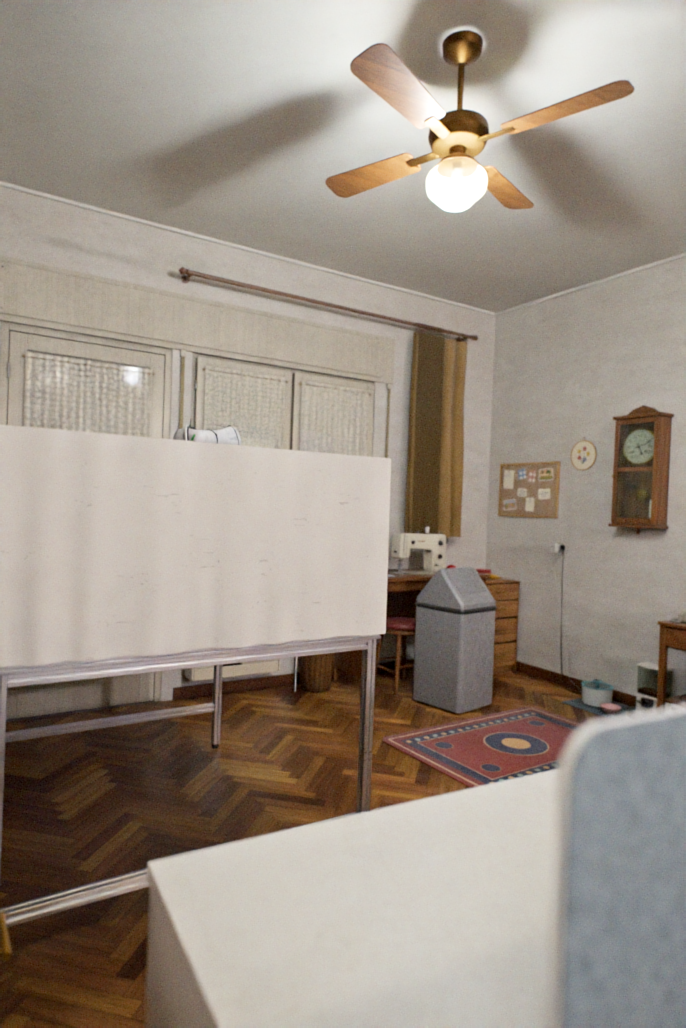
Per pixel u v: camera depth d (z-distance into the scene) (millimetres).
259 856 852
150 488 1667
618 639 4246
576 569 4532
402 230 3740
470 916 745
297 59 2344
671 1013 421
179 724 3504
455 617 3838
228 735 3367
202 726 3486
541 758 3201
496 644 4810
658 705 3590
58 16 2187
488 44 2235
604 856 386
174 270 3849
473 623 3876
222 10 2128
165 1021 746
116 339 3688
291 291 4262
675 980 422
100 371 3648
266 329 4152
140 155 3038
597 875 384
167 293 3817
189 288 3900
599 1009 388
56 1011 1544
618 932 394
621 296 4288
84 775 2829
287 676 4325
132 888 1709
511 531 5046
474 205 3404
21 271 3402
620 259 4054
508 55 2285
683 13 2076
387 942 695
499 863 858
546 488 4752
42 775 2816
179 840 2320
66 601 1583
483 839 918
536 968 666
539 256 4048
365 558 2033
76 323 3551
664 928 416
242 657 1862
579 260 4091
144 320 3744
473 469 5173
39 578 1536
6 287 3368
